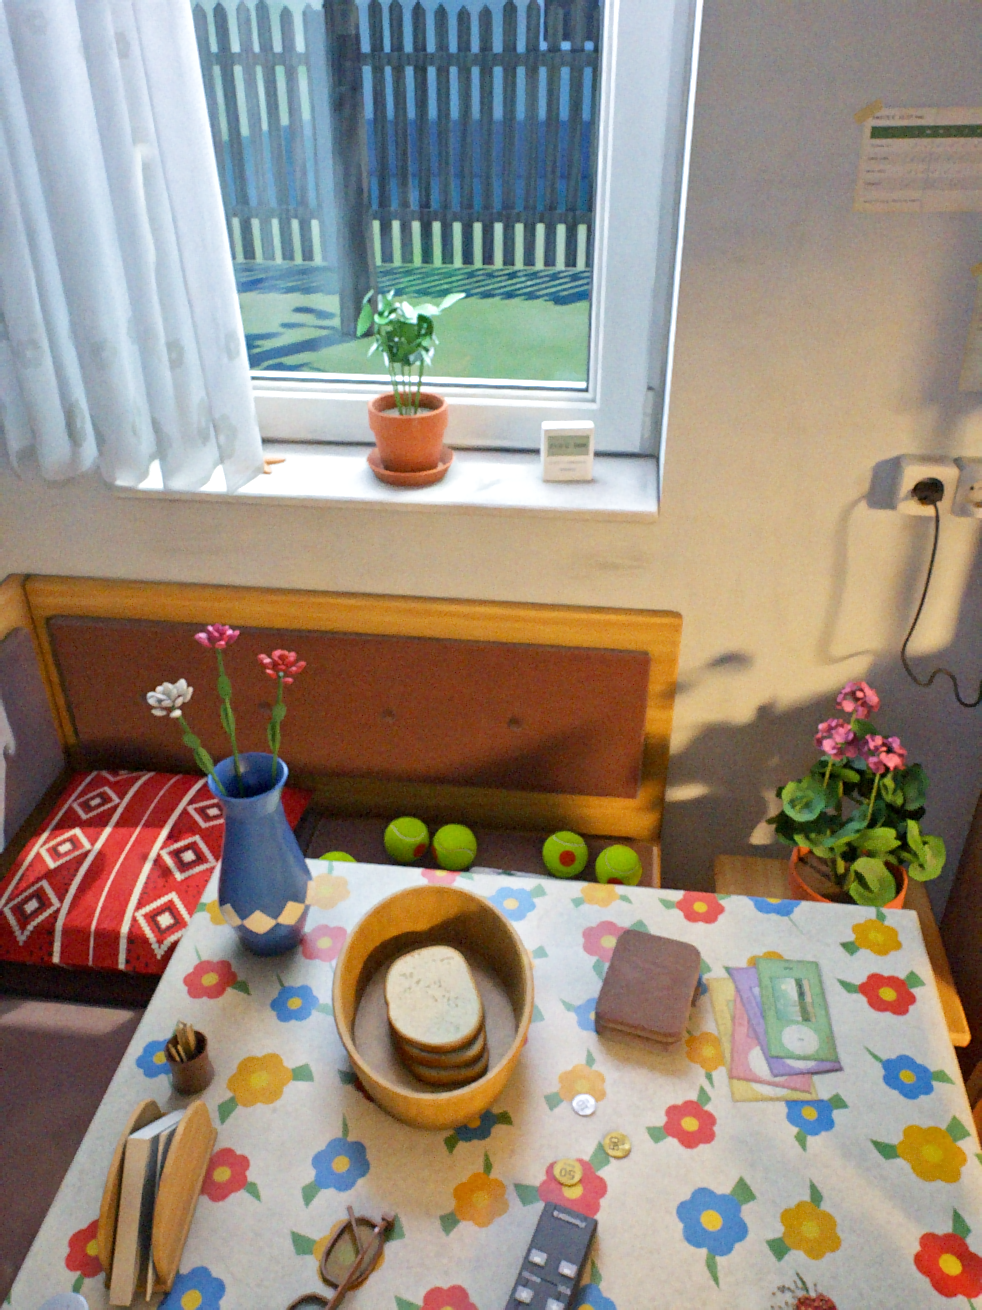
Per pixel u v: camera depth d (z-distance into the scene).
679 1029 1.000
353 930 1.051
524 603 1.549
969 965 1.632
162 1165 0.844
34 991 1.458
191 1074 0.965
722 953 1.115
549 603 1.556
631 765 1.622
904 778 1.423
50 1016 1.411
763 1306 0.821
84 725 1.715
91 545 1.600
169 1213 0.830
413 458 1.487
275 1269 0.847
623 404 1.539
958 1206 0.887
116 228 1.194
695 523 1.462
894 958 1.108
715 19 1.151
